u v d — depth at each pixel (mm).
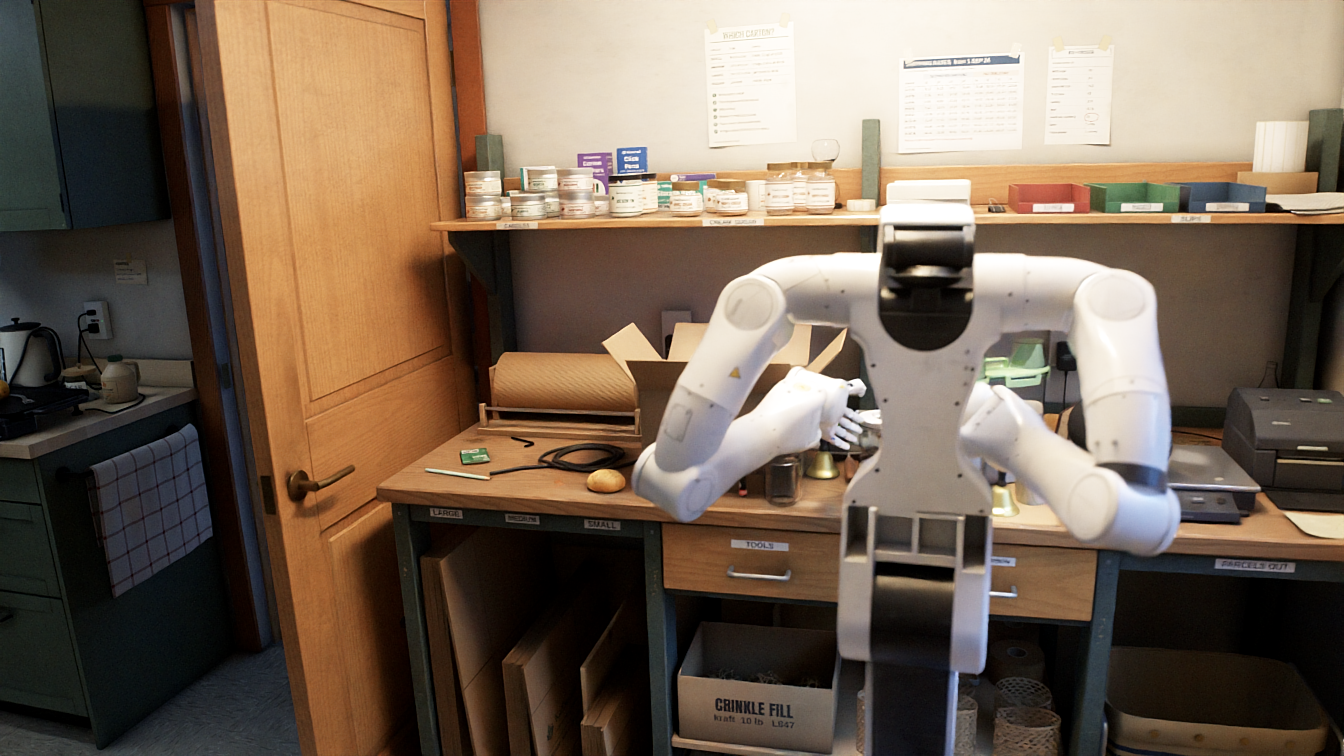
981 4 2069
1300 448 1686
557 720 2145
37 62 2292
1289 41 1930
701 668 2149
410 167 2238
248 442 2948
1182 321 2119
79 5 2388
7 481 2368
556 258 2469
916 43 2123
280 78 1760
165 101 2638
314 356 1896
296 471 1835
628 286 2437
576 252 2451
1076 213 1797
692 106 2286
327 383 1942
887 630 1253
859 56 2161
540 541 2485
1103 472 1033
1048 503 1128
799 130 2236
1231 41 1959
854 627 1266
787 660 2110
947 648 1233
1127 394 1046
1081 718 1704
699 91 2273
